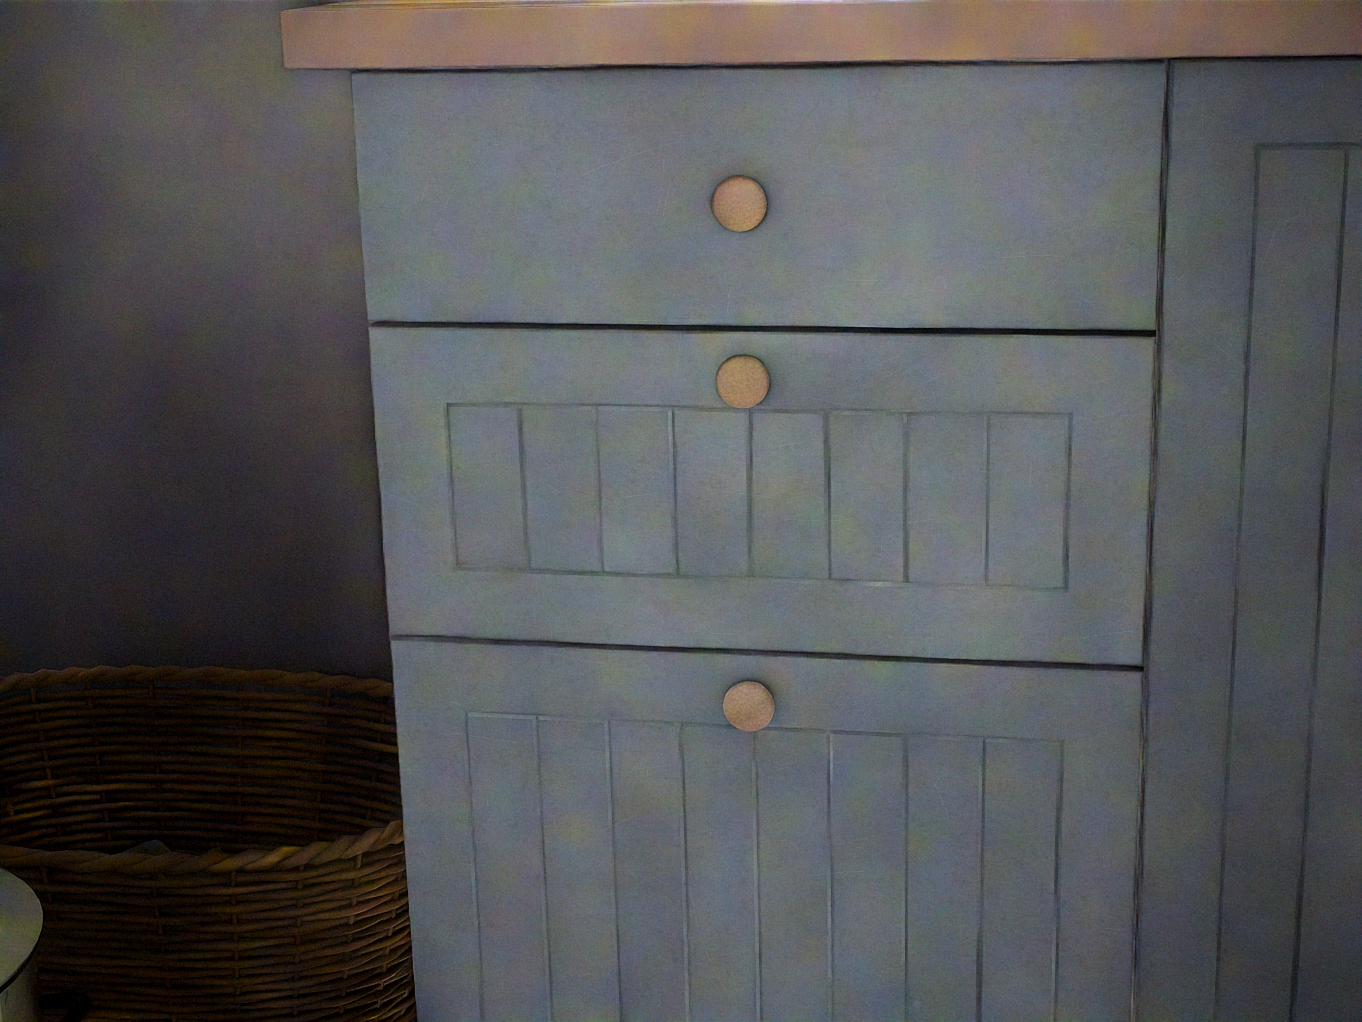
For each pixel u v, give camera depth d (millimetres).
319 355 1930
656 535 1346
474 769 1419
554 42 1239
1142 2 1168
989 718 1337
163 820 2013
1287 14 1155
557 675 1388
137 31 1876
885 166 1251
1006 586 1312
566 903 1435
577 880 1428
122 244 1937
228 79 1872
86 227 1939
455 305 1329
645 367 1316
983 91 1228
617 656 1375
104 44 1886
